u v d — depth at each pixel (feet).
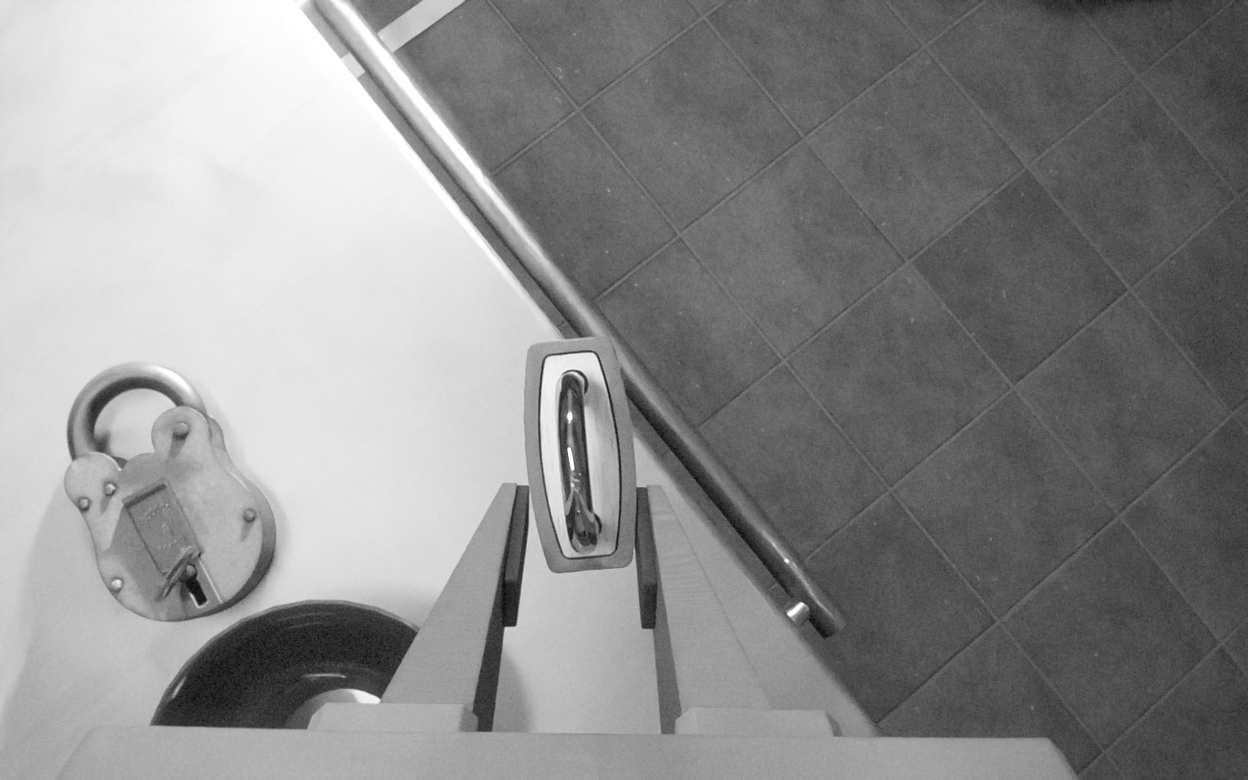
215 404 1.473
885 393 4.392
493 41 4.474
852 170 4.497
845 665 4.250
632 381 1.980
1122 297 4.500
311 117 1.529
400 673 0.389
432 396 1.491
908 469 4.359
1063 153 4.562
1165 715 4.300
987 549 4.339
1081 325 4.475
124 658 1.426
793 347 4.392
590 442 0.554
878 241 4.467
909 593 4.299
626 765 0.277
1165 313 4.503
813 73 4.539
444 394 1.493
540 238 2.013
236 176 1.512
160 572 1.375
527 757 0.279
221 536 1.385
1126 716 4.291
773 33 4.550
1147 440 4.432
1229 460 4.443
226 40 1.535
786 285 4.422
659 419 1.977
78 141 1.505
